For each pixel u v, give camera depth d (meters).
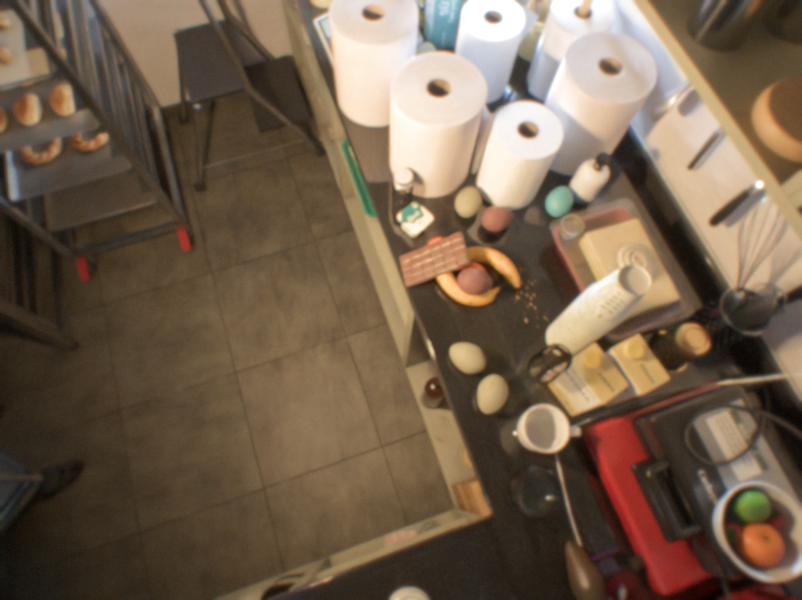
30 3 1.242
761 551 0.761
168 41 2.072
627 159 1.278
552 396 1.067
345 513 1.813
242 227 2.214
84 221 1.848
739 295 0.999
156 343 2.027
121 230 2.204
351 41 1.073
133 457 1.873
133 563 1.749
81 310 2.073
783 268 0.976
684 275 1.167
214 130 2.394
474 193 1.174
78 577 1.732
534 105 1.085
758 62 0.635
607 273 1.058
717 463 0.859
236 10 2.050
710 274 1.135
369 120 1.284
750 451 0.871
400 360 2.011
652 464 0.881
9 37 1.361
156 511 1.809
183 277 2.128
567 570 0.952
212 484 1.843
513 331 1.116
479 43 1.166
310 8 1.452
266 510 1.814
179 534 1.784
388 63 1.120
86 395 1.952
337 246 2.185
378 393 1.965
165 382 1.972
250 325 2.057
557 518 0.983
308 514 1.810
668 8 0.667
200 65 1.915
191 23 2.035
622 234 1.090
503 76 1.268
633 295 0.790
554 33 1.154
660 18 0.660
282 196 2.270
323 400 1.953
